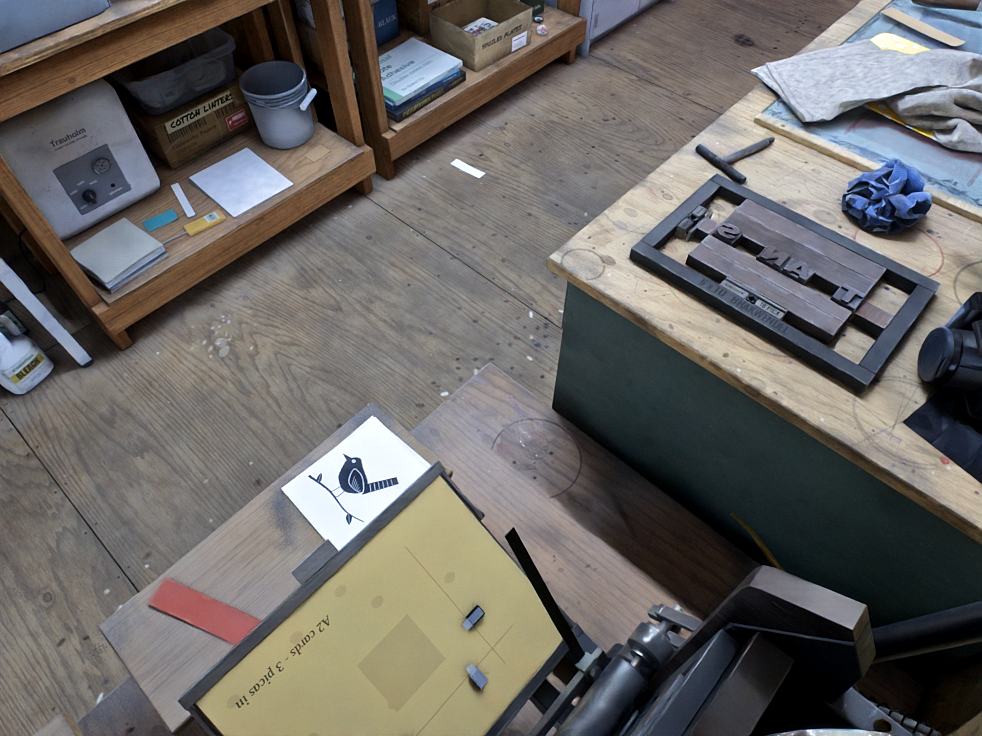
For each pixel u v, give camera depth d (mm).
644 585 846
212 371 1817
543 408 1004
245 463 1650
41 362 1777
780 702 463
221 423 1719
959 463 631
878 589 763
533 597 671
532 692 643
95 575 1489
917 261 789
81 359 1804
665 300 758
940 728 691
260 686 569
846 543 753
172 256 1798
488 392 1022
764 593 393
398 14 2475
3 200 1805
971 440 646
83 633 1415
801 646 398
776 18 2903
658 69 2676
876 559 734
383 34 2406
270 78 2054
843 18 1126
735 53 2740
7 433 1709
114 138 1758
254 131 2127
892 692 770
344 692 590
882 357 687
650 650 588
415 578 637
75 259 1745
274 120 1982
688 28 2862
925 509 640
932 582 694
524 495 921
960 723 662
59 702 1337
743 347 717
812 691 424
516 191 2245
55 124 1633
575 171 2303
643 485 927
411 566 638
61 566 1502
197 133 2007
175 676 654
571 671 787
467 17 2445
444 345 1861
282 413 1735
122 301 1725
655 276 780
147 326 1914
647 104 2534
